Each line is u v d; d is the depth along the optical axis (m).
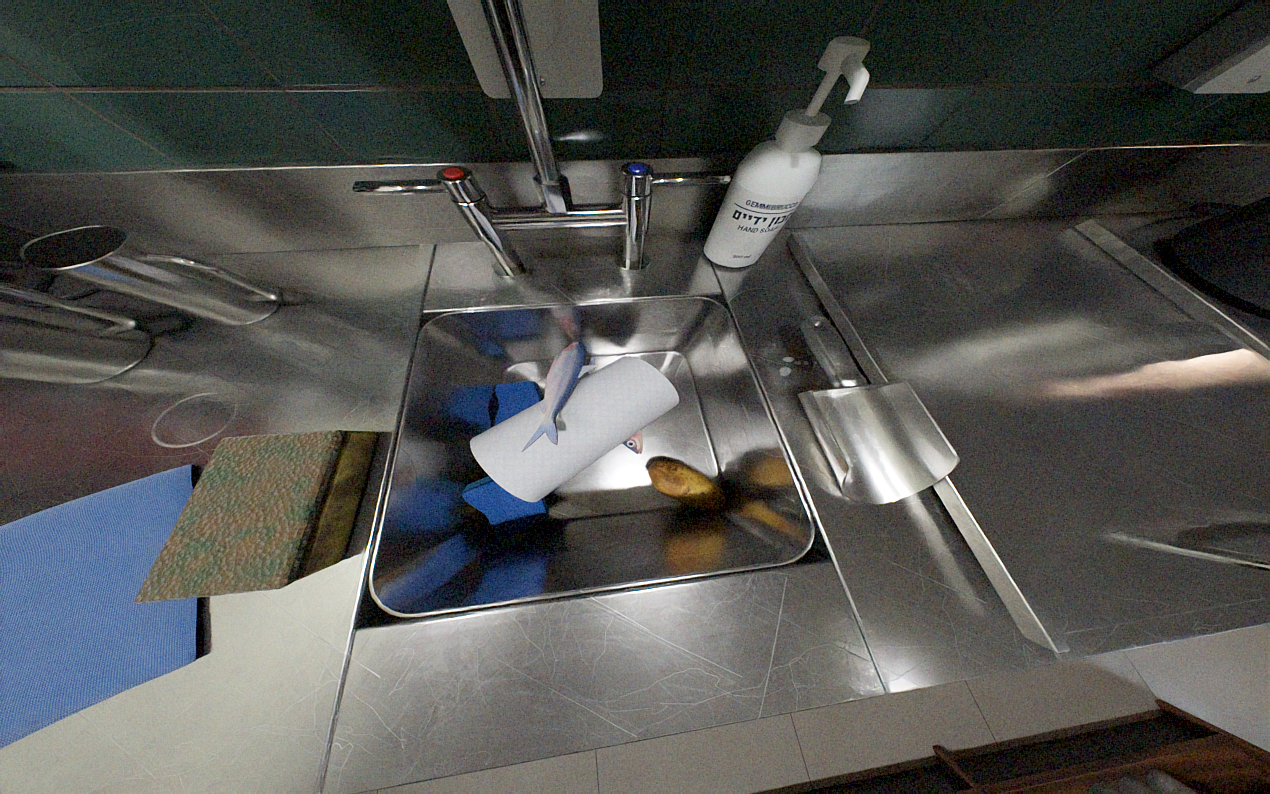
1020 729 0.764
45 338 0.208
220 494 0.172
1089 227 0.357
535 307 0.293
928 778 0.703
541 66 0.165
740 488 0.335
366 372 0.252
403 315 0.282
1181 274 0.346
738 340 0.283
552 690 0.164
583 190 0.278
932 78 0.223
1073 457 0.220
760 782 0.707
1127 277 0.330
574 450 0.264
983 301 0.305
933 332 0.284
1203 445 0.228
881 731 0.754
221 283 0.241
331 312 0.281
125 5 0.151
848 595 0.190
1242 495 0.211
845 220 0.358
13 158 0.214
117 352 0.237
